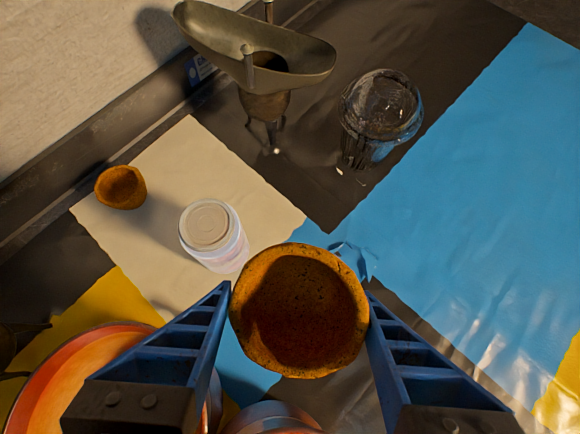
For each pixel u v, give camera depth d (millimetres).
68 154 423
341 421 355
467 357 376
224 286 153
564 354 374
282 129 494
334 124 495
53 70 353
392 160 471
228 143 488
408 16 573
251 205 451
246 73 335
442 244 424
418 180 458
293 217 443
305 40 358
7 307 410
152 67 443
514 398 360
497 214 436
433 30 559
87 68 379
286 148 479
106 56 386
